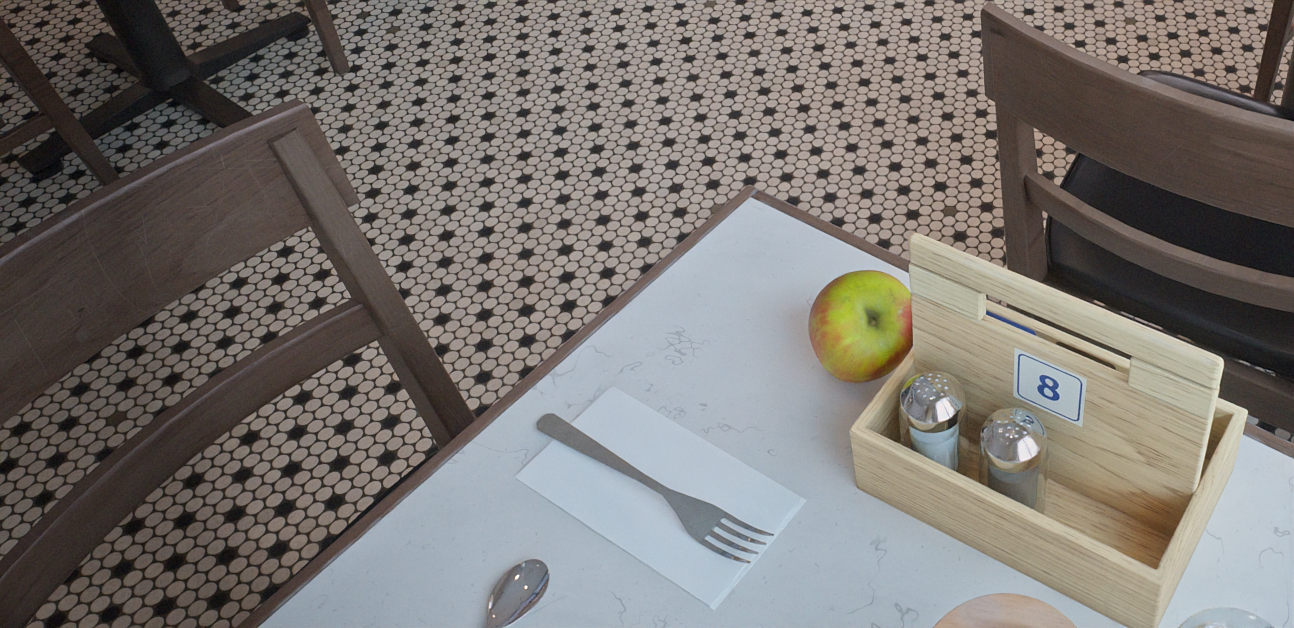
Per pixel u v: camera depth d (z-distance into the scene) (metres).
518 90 2.236
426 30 2.382
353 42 2.351
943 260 0.653
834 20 2.405
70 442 1.649
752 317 0.841
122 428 1.666
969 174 2.059
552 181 2.047
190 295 1.852
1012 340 0.665
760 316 0.842
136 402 1.700
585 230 1.958
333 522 1.556
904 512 0.723
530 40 2.356
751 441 0.763
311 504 1.576
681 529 0.713
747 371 0.806
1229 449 0.686
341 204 0.973
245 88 2.242
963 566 0.698
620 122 2.166
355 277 0.998
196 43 2.350
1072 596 0.679
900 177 2.054
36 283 0.824
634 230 1.958
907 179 2.050
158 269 0.892
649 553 0.702
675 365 0.810
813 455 0.756
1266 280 1.043
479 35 2.368
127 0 2.042
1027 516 0.653
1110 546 0.700
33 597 0.852
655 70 2.282
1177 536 0.644
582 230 1.958
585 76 2.268
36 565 0.854
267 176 0.930
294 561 1.514
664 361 0.812
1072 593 0.677
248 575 1.500
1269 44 1.987
